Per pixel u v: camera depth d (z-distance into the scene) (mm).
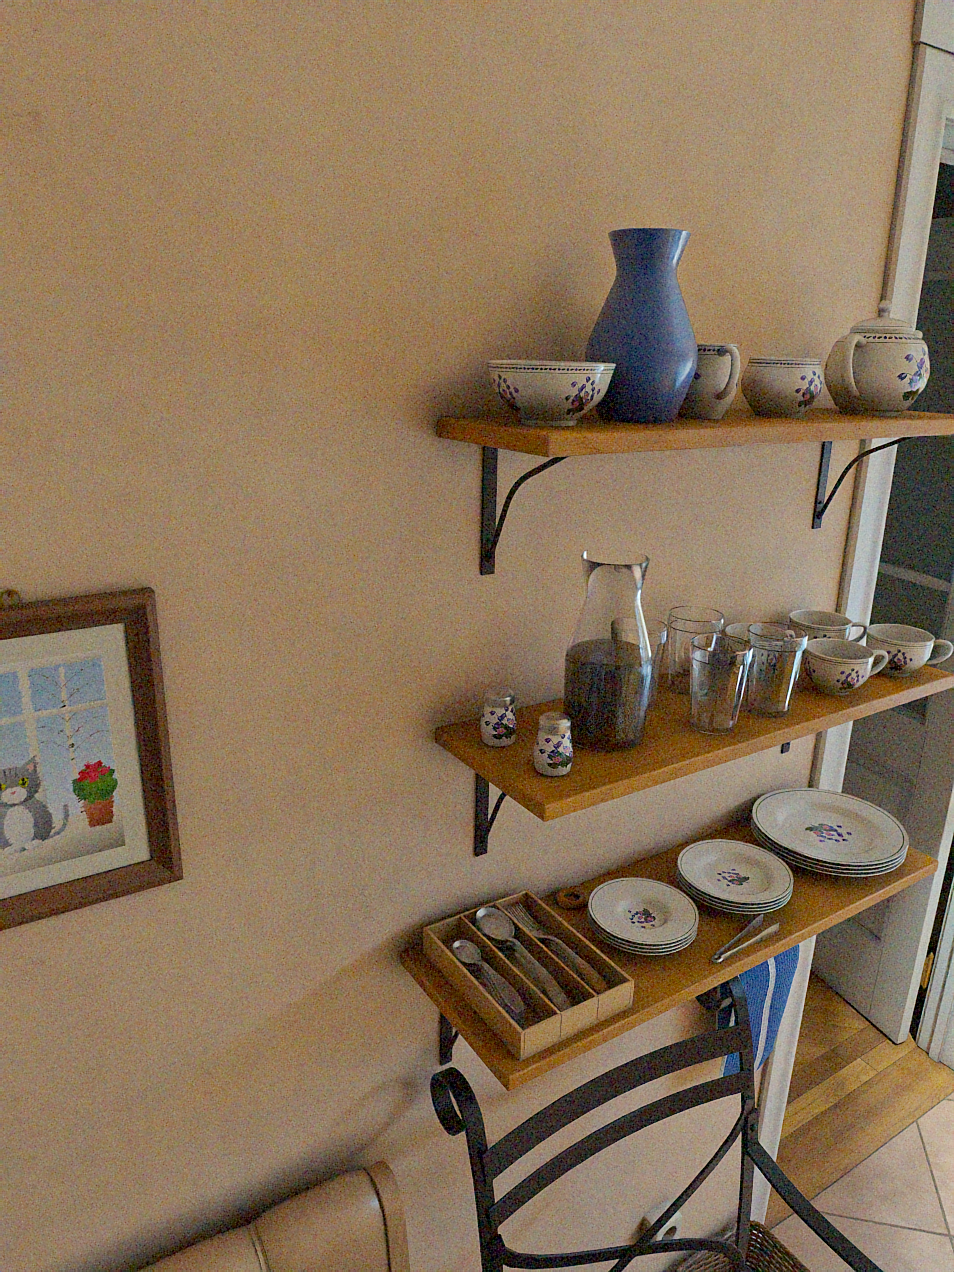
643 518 1146
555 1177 1187
